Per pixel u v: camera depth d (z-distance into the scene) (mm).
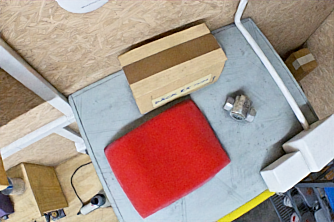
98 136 544
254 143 538
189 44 482
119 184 510
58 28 363
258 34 635
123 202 498
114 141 495
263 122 554
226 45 621
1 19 277
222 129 549
